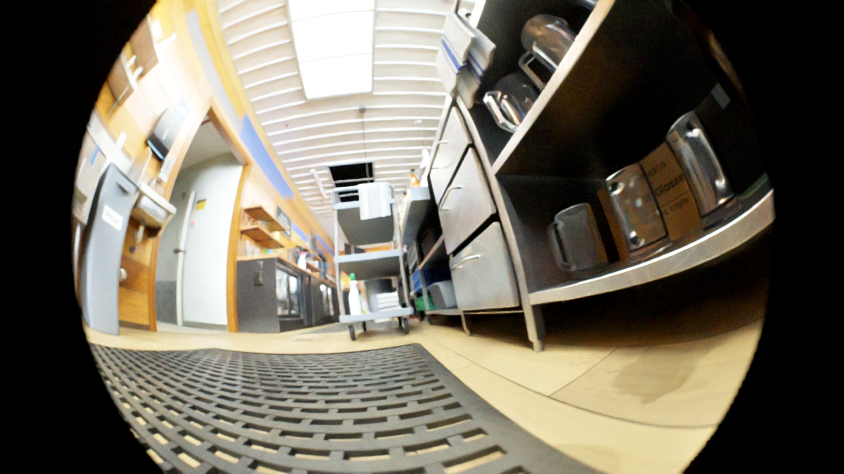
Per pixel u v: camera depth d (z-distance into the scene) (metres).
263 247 2.838
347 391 0.334
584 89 0.257
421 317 2.238
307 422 0.196
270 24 1.255
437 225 1.823
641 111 0.276
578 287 0.290
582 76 0.230
